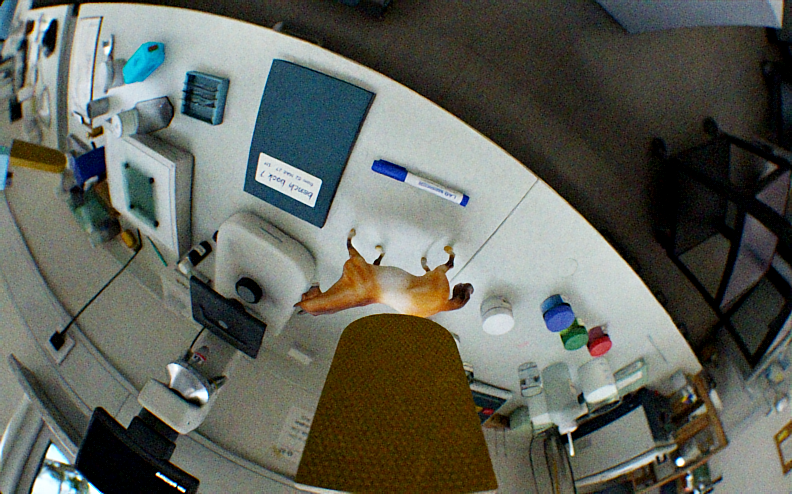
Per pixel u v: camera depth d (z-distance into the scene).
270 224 0.401
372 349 0.188
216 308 0.326
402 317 0.239
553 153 1.078
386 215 0.377
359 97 0.279
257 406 0.540
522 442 0.793
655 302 0.396
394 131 0.311
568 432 0.397
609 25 0.664
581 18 0.691
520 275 0.403
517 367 0.545
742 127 0.588
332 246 0.420
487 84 0.965
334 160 0.326
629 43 0.679
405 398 0.144
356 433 0.115
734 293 0.571
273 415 0.547
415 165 0.332
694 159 0.726
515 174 0.318
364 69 0.270
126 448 0.126
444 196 0.335
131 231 0.493
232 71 0.275
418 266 0.419
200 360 0.280
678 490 0.381
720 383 1.315
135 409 0.308
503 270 0.402
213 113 0.293
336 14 0.849
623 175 1.049
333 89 0.275
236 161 0.355
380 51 0.941
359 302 0.293
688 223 0.905
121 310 0.451
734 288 0.559
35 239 0.276
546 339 0.482
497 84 0.957
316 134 0.309
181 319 0.570
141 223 0.395
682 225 0.922
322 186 0.349
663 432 0.454
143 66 0.222
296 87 0.276
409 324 0.228
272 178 0.350
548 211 0.338
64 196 0.434
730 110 0.587
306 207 0.370
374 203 0.369
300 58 0.266
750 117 0.511
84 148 0.343
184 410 0.206
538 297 0.424
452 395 0.148
